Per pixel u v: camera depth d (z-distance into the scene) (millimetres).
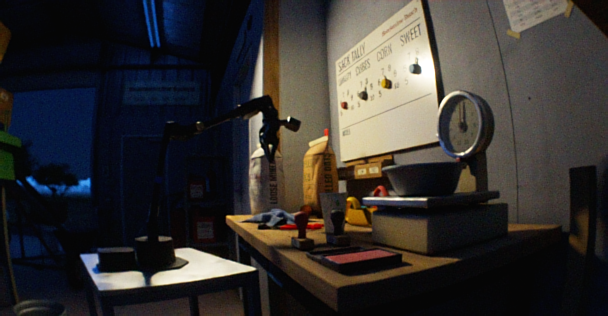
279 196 1431
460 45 946
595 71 500
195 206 3211
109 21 5072
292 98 1870
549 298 603
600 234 489
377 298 404
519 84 738
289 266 579
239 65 2699
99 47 5037
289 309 1737
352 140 1641
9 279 1077
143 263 859
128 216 5421
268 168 1427
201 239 3143
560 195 617
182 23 5007
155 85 5891
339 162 1825
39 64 4567
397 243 601
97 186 5157
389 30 1301
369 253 521
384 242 644
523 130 736
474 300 867
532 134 707
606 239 470
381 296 406
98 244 5124
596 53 488
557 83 616
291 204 1806
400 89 1252
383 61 1359
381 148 1391
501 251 497
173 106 6005
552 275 610
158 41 5423
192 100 6127
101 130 5369
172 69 6051
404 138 1236
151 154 5695
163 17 4827
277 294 1725
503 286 766
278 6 1900
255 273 912
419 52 1125
